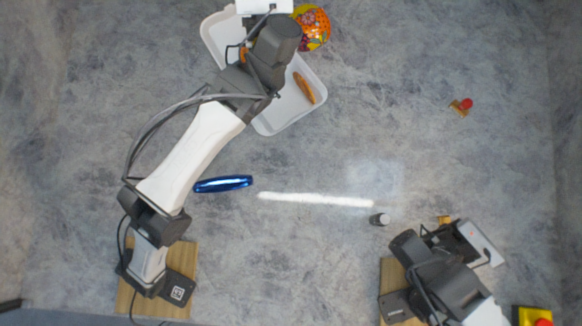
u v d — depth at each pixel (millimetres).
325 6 1071
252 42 640
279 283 921
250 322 903
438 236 703
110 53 1039
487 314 540
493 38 1056
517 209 960
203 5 1070
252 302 912
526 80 1031
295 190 967
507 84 1028
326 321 904
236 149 987
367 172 977
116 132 994
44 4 917
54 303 907
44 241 937
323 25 950
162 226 520
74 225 945
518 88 1026
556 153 980
